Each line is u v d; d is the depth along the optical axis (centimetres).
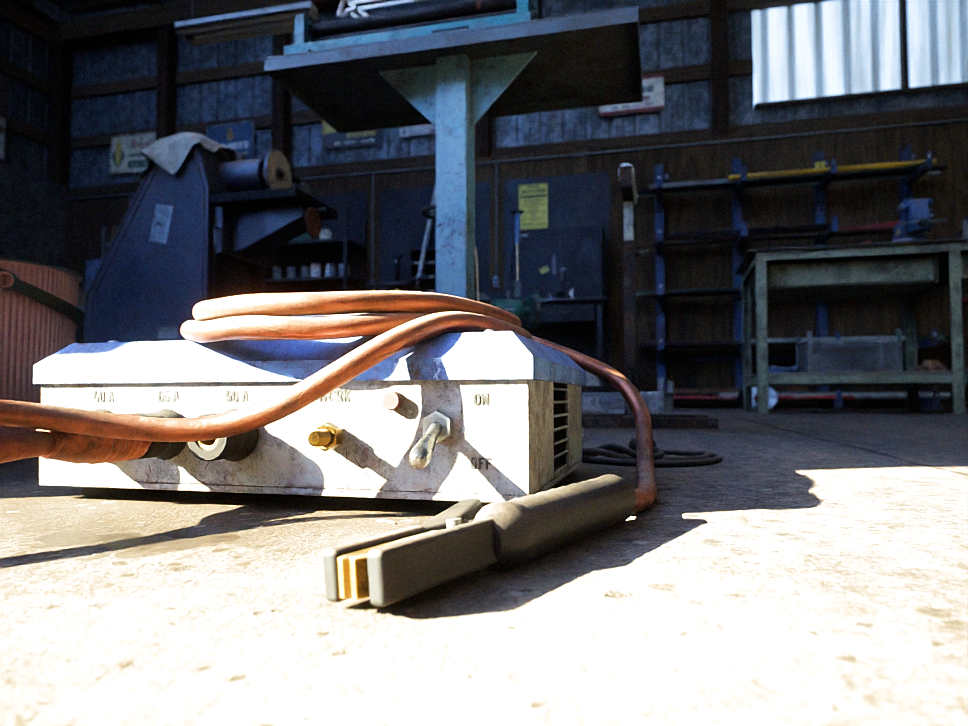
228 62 767.9
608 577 33.1
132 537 42.6
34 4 774.6
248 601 29.3
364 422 51.6
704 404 609.8
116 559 37.0
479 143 672.7
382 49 154.7
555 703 19.4
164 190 346.0
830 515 50.3
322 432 49.8
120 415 46.1
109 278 352.0
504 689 20.4
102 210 778.4
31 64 784.3
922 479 72.3
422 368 50.1
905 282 358.0
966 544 40.4
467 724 18.2
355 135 721.2
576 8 673.1
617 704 19.4
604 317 631.7
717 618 26.9
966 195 566.1
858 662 22.4
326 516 50.3
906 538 42.1
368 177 699.1
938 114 587.3
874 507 54.0
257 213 344.9
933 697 19.8
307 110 736.6
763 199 604.8
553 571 34.2
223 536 42.8
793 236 580.6
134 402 57.1
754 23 631.2
